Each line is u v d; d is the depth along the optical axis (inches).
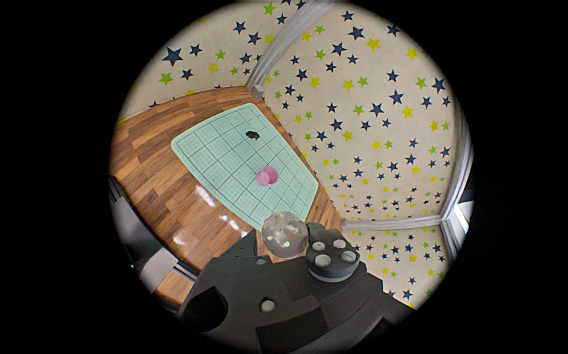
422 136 5.59
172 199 4.72
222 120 8.67
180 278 3.03
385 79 5.02
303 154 16.79
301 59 7.46
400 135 7.34
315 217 15.66
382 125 8.09
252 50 6.04
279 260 9.66
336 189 17.72
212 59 4.46
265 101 13.53
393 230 13.20
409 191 9.65
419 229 9.07
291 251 2.41
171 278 2.52
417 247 7.46
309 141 14.68
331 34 4.19
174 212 4.62
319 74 8.03
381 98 6.48
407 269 6.38
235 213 8.09
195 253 4.79
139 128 2.67
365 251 14.22
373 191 13.62
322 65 7.15
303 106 11.64
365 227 17.53
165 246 3.29
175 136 5.32
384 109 6.97
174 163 5.21
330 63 6.65
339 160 14.02
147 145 3.41
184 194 5.51
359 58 4.95
